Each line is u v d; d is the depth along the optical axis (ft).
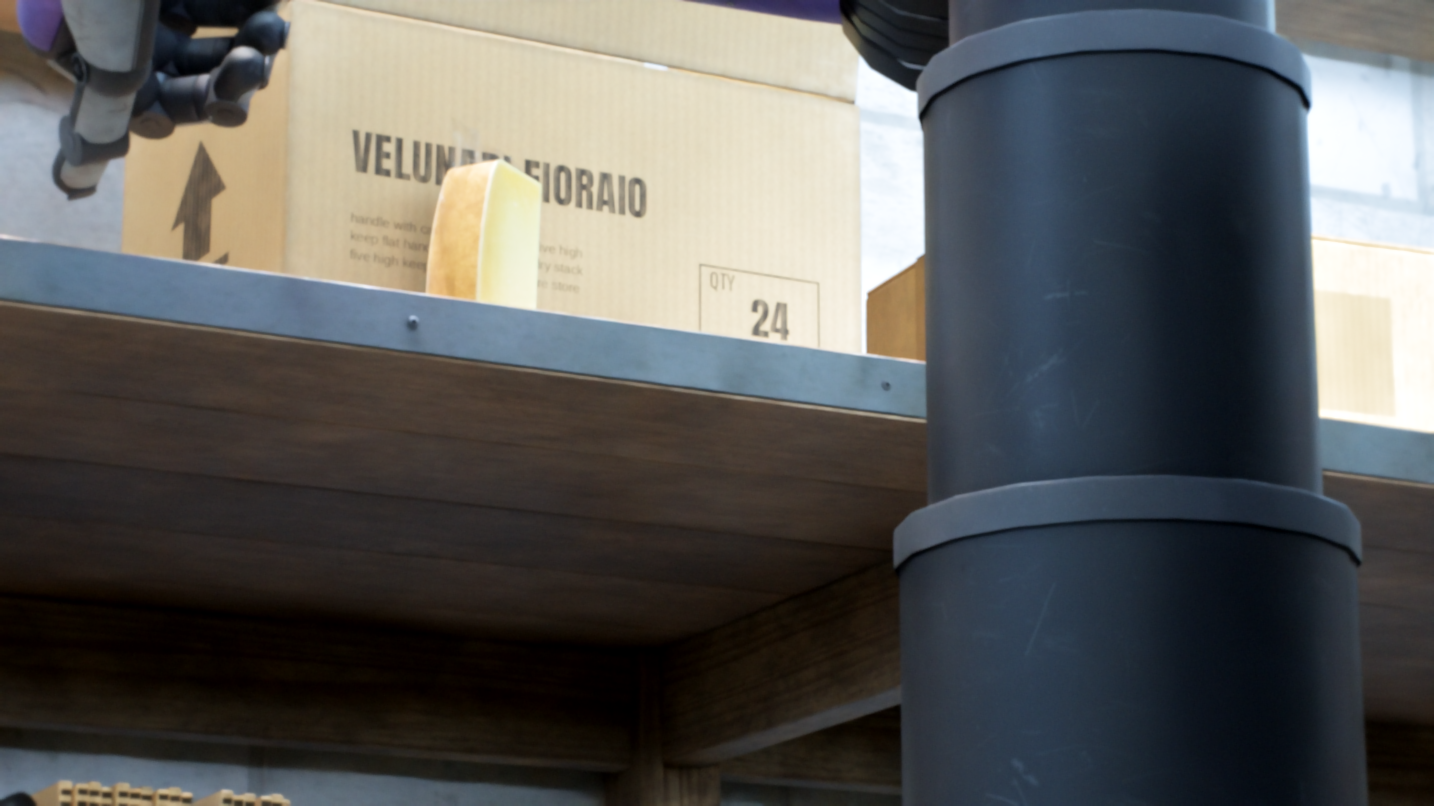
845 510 7.786
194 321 6.409
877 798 9.835
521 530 7.973
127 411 6.975
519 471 7.445
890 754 9.597
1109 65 4.386
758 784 9.683
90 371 6.694
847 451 7.281
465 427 7.094
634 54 7.534
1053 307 4.331
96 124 6.510
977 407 4.367
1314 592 4.266
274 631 8.899
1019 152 4.399
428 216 7.218
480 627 9.025
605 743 9.231
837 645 8.430
